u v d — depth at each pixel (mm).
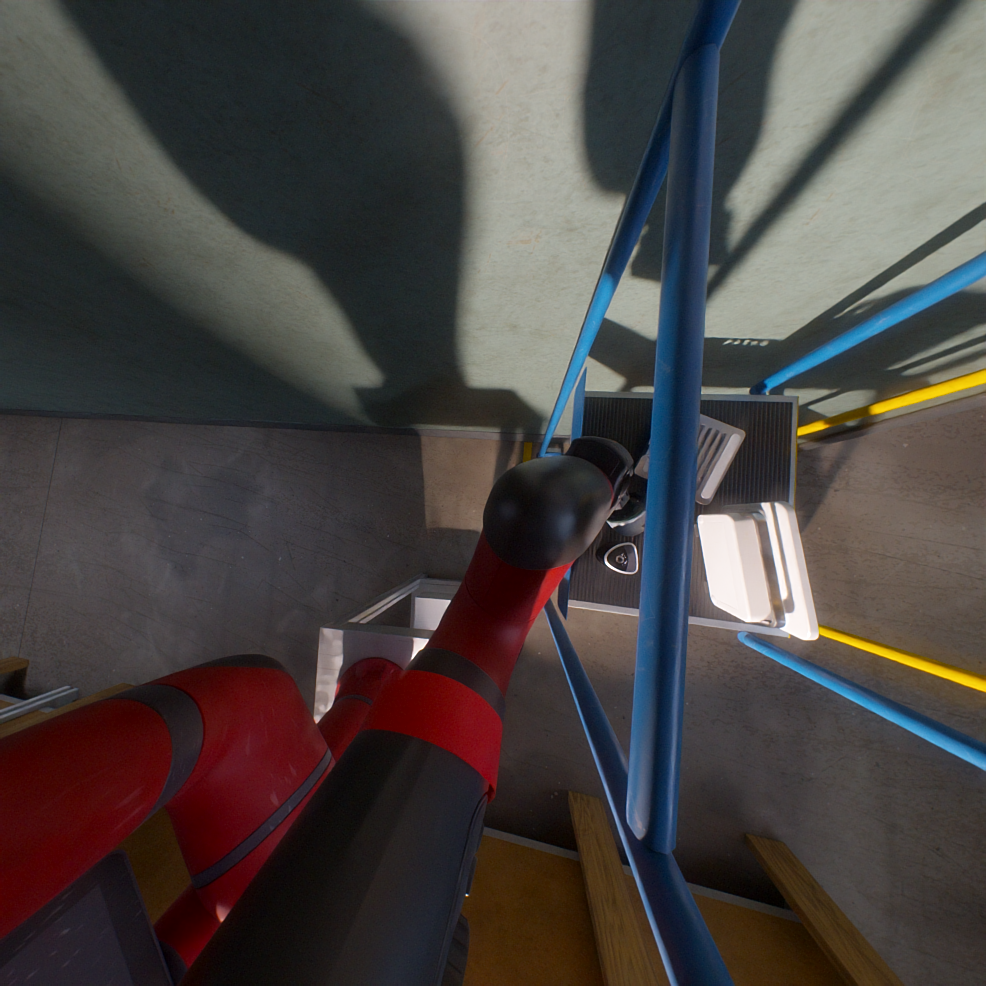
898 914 1032
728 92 253
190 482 1650
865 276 407
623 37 230
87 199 406
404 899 104
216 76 274
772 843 1089
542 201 352
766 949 885
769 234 364
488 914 902
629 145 294
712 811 1142
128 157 349
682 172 170
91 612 1695
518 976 784
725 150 291
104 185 385
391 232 410
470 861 132
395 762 137
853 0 206
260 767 285
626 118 275
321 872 104
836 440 968
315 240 435
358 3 227
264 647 1502
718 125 274
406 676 181
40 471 1839
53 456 1830
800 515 1167
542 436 1261
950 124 259
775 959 865
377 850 110
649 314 515
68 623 1716
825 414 821
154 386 1129
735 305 478
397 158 324
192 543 1618
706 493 515
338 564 1469
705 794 1149
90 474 1772
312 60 258
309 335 683
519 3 220
